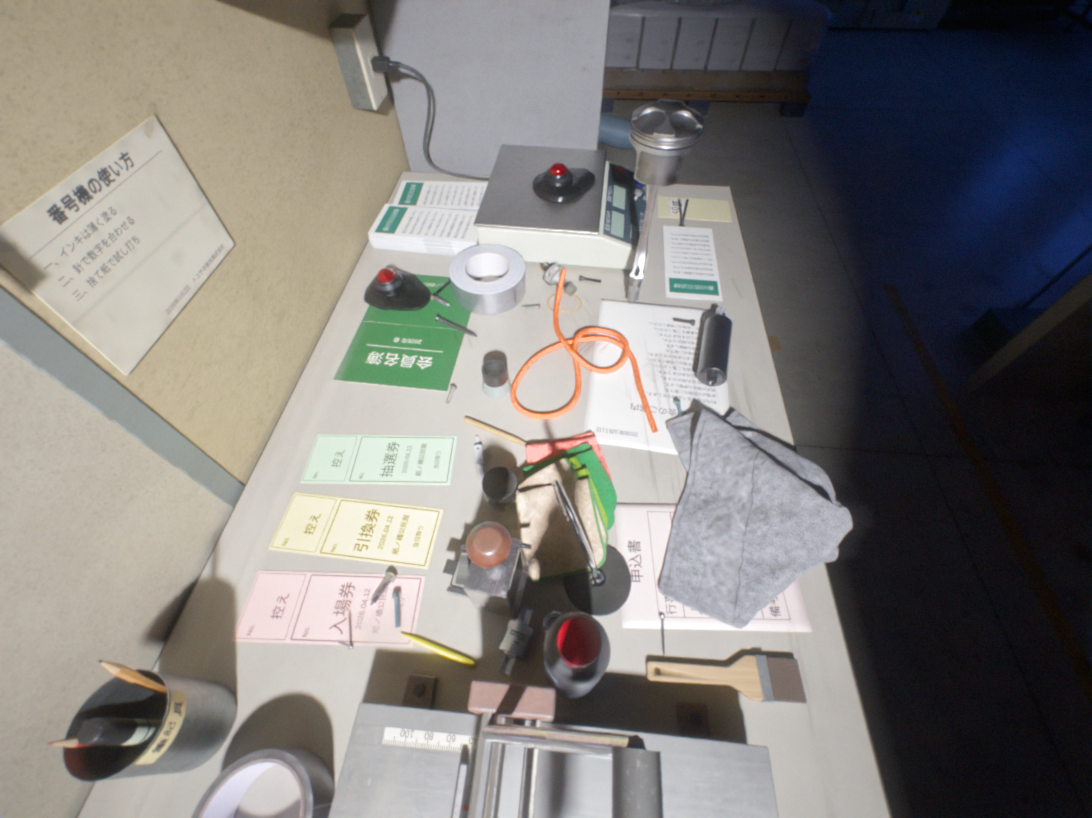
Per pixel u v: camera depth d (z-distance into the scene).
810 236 2.341
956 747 1.159
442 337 0.788
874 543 1.449
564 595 0.551
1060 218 2.418
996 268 2.195
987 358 1.879
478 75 0.967
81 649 0.439
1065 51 3.667
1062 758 1.148
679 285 0.859
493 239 0.858
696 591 0.548
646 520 0.602
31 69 0.370
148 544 0.500
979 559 1.421
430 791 0.403
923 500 1.530
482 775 0.356
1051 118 3.041
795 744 0.470
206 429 0.567
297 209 0.716
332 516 0.606
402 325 0.804
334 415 0.698
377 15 0.901
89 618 0.444
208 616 0.539
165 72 0.483
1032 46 3.731
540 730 0.318
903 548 1.440
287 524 0.600
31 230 0.373
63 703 0.427
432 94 1.003
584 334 0.775
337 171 0.823
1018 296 2.086
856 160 2.758
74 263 0.406
